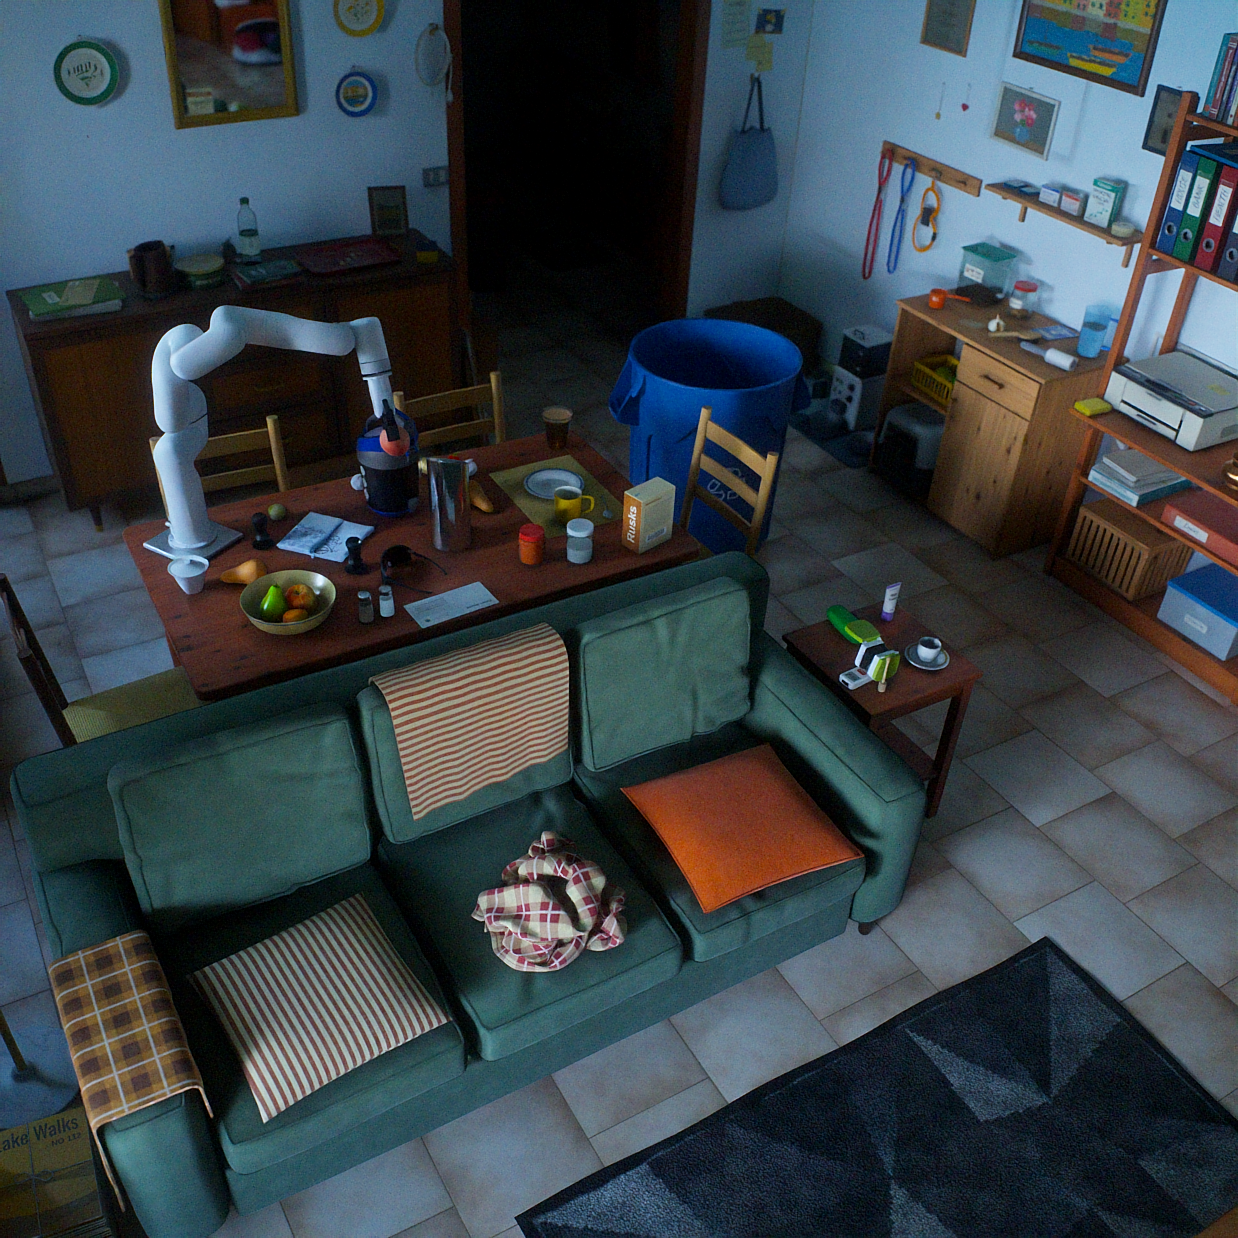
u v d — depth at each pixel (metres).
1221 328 4.132
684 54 5.299
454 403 3.902
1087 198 4.454
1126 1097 2.908
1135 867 3.515
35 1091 2.765
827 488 5.175
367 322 3.013
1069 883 3.456
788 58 5.495
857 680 3.216
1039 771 3.822
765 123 5.627
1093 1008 3.113
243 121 4.448
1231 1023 3.094
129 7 4.059
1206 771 3.856
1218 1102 2.904
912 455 5.284
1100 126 4.313
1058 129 4.474
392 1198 2.642
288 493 3.520
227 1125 2.299
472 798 2.847
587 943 2.622
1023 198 4.521
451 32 4.666
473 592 3.165
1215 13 3.804
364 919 2.585
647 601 2.962
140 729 2.636
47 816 2.481
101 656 4.069
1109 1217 2.664
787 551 4.769
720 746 3.195
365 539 3.345
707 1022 3.035
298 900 2.723
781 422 4.344
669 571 3.212
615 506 3.540
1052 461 4.601
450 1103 2.624
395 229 4.895
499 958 2.613
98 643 4.123
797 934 3.005
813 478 5.238
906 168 5.137
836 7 5.286
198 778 2.466
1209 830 3.647
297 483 4.926
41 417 4.411
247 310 2.932
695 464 3.881
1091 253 4.510
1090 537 4.501
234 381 4.533
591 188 7.801
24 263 4.348
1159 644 4.343
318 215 4.810
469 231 6.481
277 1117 2.317
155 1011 2.294
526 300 6.667
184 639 2.959
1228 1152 2.795
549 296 6.727
